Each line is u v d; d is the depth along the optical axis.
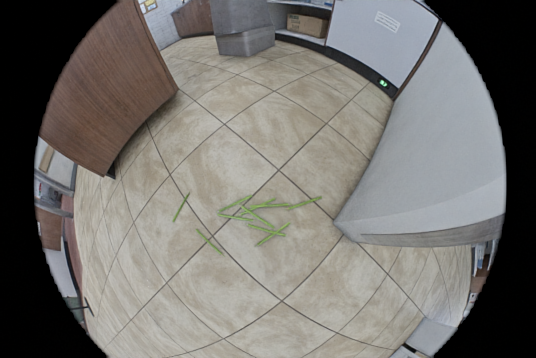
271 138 0.493
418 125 0.191
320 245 0.381
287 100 0.560
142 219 0.397
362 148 0.485
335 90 0.602
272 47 0.815
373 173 0.356
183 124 0.531
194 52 0.911
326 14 0.589
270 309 0.316
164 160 0.475
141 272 0.325
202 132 0.510
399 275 0.315
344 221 0.323
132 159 0.487
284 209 0.416
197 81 0.652
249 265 0.365
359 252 0.366
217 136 0.500
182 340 0.229
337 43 0.584
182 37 1.514
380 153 0.399
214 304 0.316
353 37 0.455
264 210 0.416
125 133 0.398
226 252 0.376
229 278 0.350
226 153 0.476
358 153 0.477
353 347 0.211
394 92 0.584
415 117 0.220
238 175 0.450
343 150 0.479
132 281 0.300
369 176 0.374
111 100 0.227
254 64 0.690
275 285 0.345
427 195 0.098
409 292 0.270
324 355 0.216
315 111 0.540
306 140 0.491
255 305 0.321
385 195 0.215
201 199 0.426
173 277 0.337
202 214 0.411
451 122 0.064
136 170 0.466
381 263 0.344
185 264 0.357
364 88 0.639
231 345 0.251
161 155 0.484
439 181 0.082
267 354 0.237
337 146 0.484
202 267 0.358
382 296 0.295
